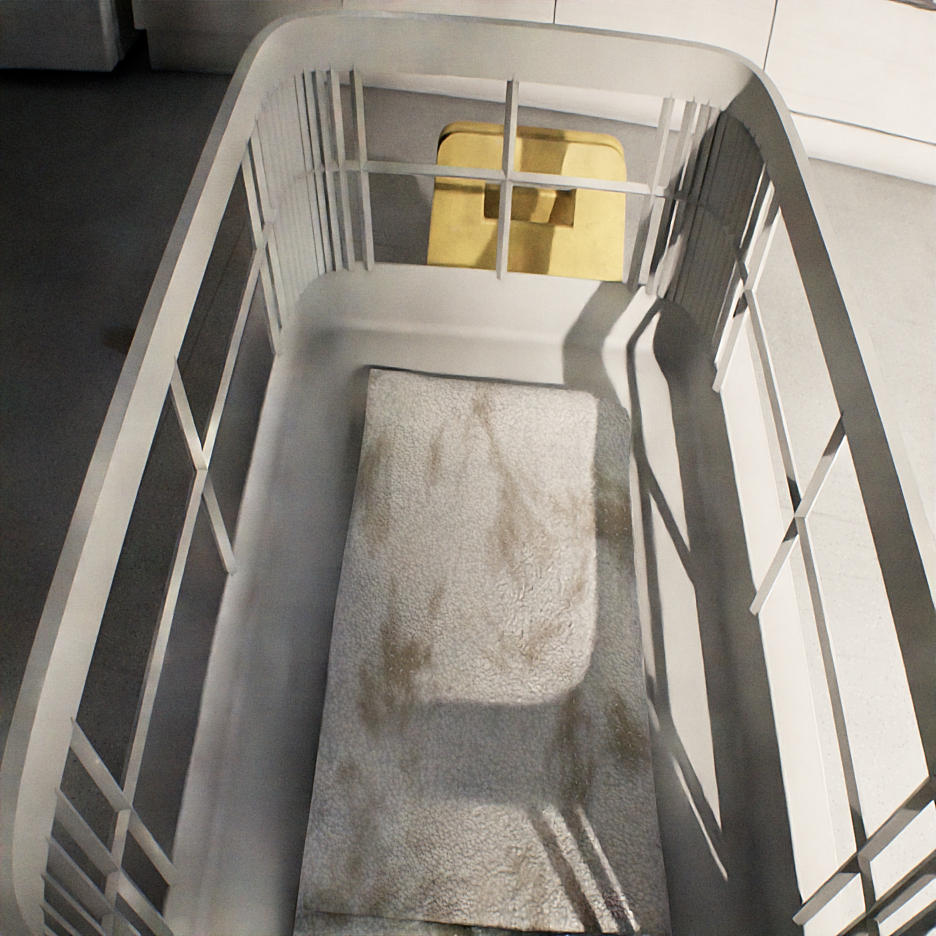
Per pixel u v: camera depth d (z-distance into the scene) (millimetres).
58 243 1862
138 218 1919
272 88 633
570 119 2226
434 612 584
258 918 488
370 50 647
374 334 761
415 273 742
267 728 555
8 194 1963
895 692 1346
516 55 646
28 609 1346
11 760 304
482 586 598
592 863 492
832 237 511
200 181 507
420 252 1887
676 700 581
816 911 440
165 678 574
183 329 483
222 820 518
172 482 1507
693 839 528
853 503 1562
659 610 620
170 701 565
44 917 310
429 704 547
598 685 558
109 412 402
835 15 1938
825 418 1679
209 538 639
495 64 651
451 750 531
